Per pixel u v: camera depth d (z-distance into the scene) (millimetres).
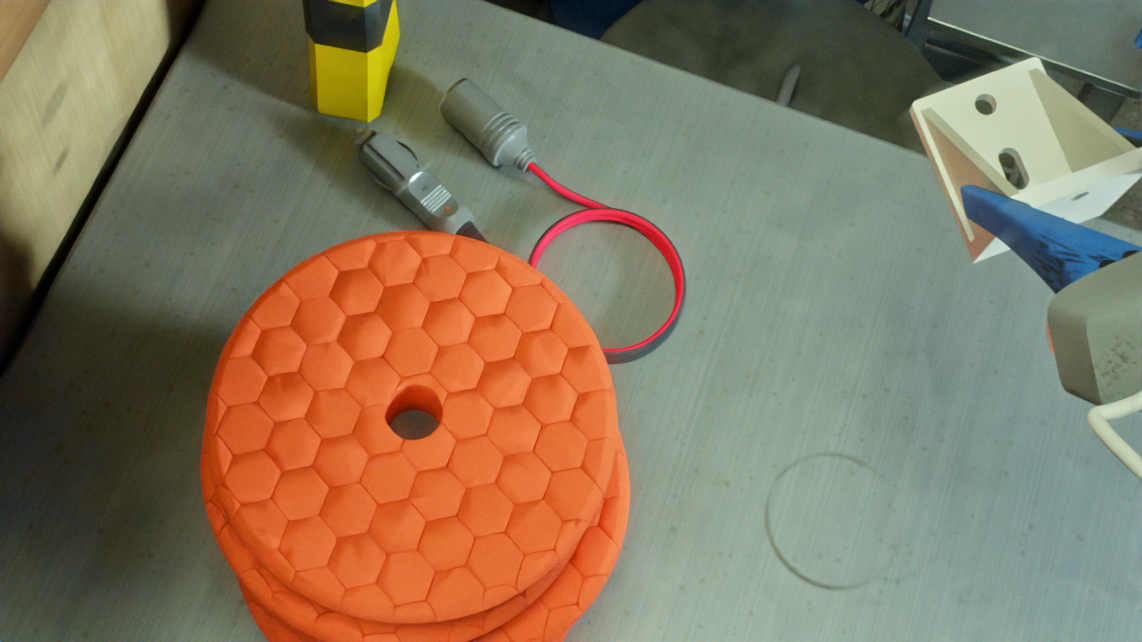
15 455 783
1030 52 1402
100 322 814
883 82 1303
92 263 827
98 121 830
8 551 763
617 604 775
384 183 848
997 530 804
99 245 832
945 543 800
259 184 853
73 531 770
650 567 783
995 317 853
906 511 805
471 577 587
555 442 611
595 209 846
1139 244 878
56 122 783
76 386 799
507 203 859
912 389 832
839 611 781
